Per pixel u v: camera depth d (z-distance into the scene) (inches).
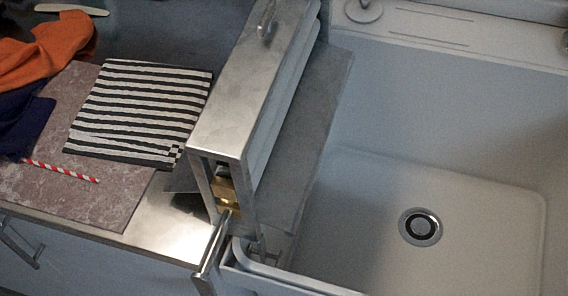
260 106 24.51
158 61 37.14
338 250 43.65
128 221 30.51
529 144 41.50
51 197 31.57
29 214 31.17
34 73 36.06
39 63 35.99
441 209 45.15
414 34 38.15
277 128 30.38
